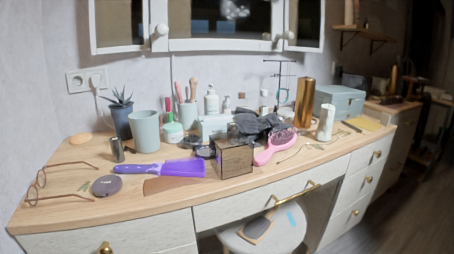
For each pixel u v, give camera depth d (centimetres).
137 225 33.8
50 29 48.3
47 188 33.8
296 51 92.6
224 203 41.0
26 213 25.7
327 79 108.2
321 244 76.1
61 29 50.1
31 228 23.9
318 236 75.2
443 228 84.7
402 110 79.6
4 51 28.7
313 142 58.8
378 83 109.8
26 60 38.9
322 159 50.5
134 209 32.1
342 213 73.2
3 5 25.6
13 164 30.5
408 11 129.2
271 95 94.5
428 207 106.6
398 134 87.2
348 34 105.3
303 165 47.5
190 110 65.8
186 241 40.3
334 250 92.0
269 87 92.5
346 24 92.3
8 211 25.0
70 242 28.5
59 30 49.9
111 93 64.9
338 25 93.1
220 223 42.7
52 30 48.8
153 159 49.3
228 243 56.4
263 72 88.6
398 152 96.9
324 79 107.0
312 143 58.2
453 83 196.3
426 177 133.1
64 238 27.8
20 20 33.7
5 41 28.7
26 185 33.9
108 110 66.2
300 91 65.6
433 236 82.0
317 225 75.5
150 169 42.4
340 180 63.7
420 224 94.4
